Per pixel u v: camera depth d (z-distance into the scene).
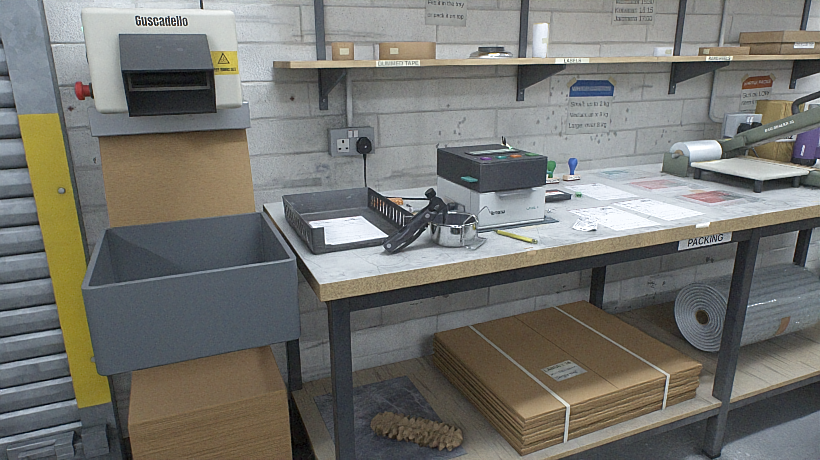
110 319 1.006
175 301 1.041
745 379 1.916
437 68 1.894
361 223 1.504
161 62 1.119
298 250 1.315
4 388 1.604
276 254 1.285
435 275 1.219
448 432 1.602
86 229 1.617
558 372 1.741
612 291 2.486
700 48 2.160
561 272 1.397
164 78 1.188
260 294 1.100
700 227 1.496
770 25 2.422
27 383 1.623
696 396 1.824
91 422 1.685
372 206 1.630
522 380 1.702
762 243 2.794
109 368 1.028
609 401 1.646
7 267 1.515
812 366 1.991
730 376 1.776
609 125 2.233
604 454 1.889
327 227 1.472
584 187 1.904
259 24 1.647
